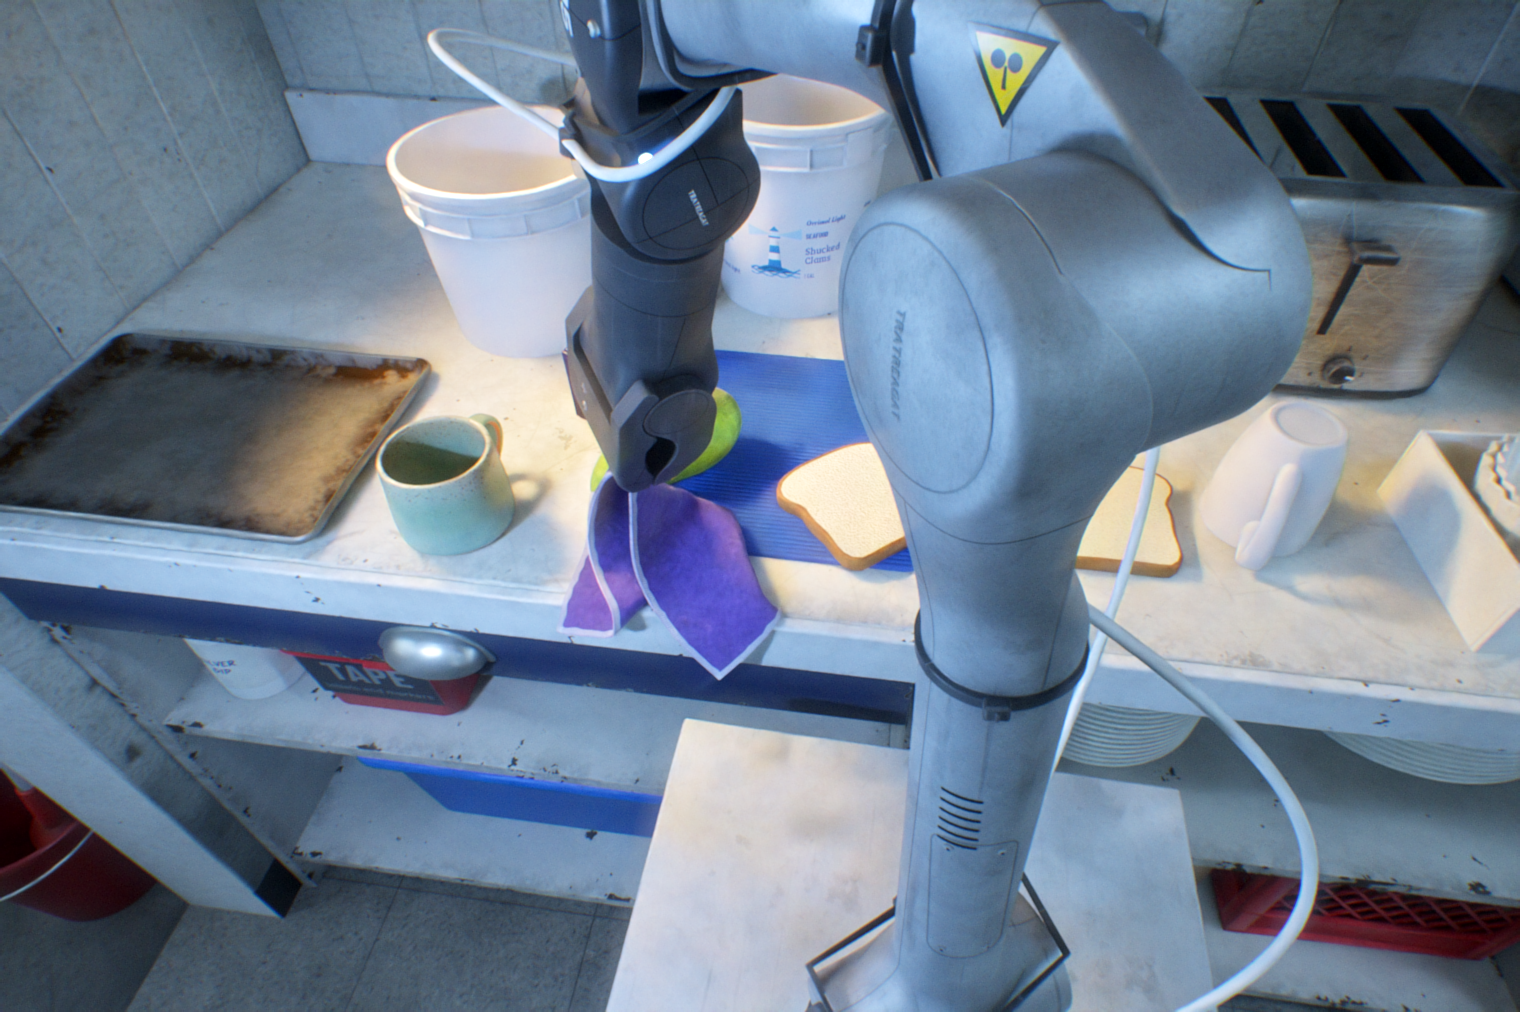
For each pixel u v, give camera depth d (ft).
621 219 1.173
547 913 4.203
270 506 2.314
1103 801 1.911
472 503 2.103
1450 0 2.882
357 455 2.458
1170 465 2.464
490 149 2.833
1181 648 2.023
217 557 2.197
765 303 2.937
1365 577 2.180
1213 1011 1.623
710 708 3.246
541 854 4.042
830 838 1.847
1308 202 2.291
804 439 2.508
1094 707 2.801
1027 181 0.502
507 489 2.223
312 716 3.208
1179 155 0.511
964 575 0.640
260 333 2.878
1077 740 2.968
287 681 3.260
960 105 0.610
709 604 2.077
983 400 0.490
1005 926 1.076
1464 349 2.874
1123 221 0.491
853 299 0.590
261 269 3.159
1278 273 0.519
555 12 3.274
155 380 2.690
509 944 4.103
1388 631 2.063
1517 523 1.971
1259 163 0.527
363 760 3.538
